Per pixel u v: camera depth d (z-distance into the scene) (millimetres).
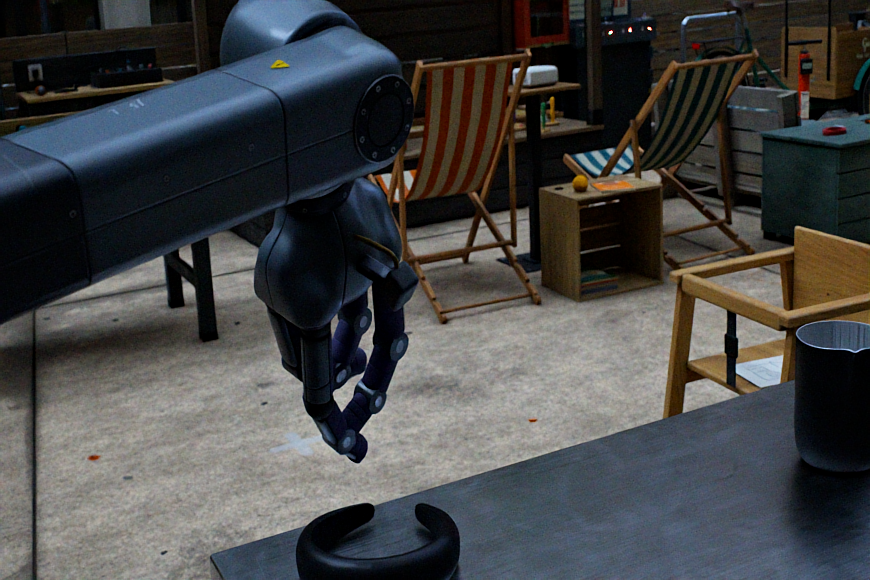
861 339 1133
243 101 611
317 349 800
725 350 2467
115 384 4594
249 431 4008
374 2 7932
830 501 1047
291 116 626
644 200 5436
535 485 1124
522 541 1017
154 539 3273
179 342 5076
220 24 7712
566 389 4174
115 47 7420
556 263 5364
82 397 4474
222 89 621
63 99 6615
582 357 4495
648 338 4658
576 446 1207
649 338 4657
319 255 778
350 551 1023
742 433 1208
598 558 979
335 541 1036
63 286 566
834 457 1086
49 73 7060
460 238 6620
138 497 3552
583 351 4563
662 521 1034
